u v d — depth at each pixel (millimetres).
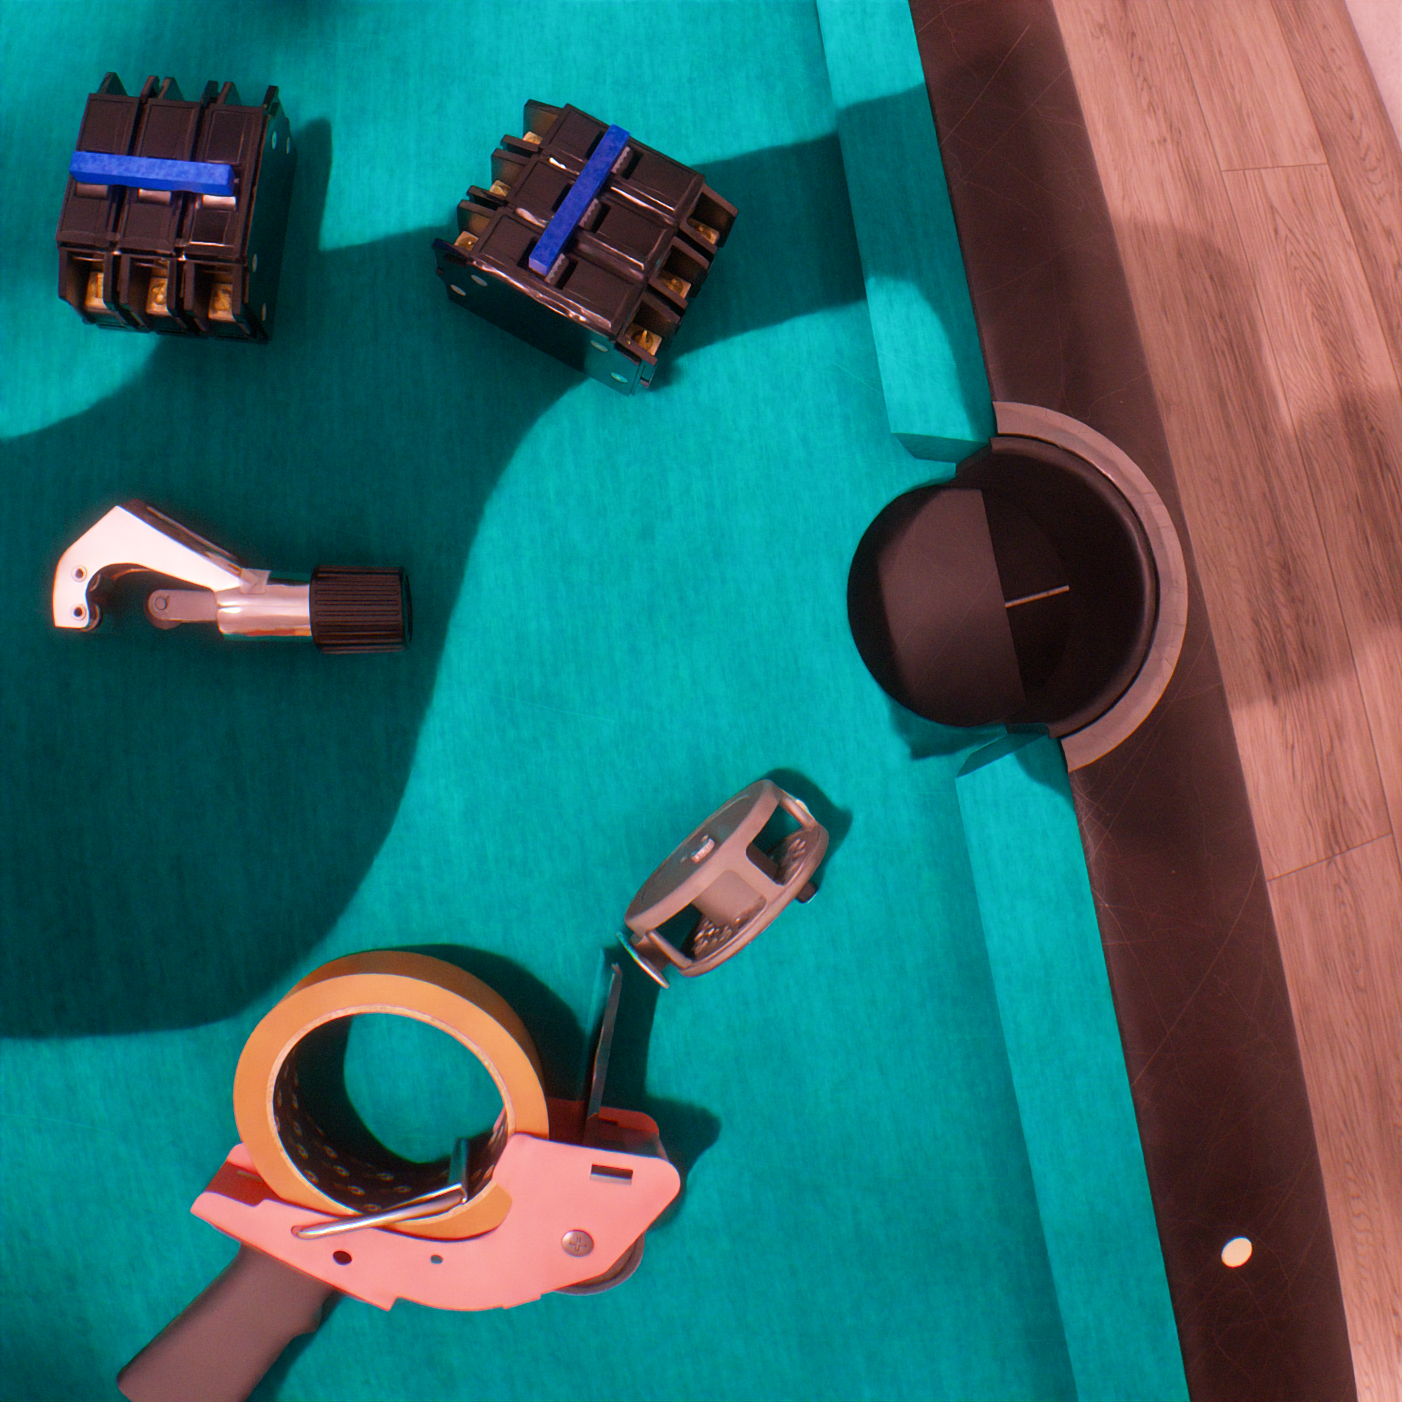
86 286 390
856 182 497
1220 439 1347
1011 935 358
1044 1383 285
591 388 462
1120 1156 318
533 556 422
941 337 471
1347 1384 274
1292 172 1576
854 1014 361
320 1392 224
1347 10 1764
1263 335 1435
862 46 530
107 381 403
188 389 412
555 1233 252
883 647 555
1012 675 562
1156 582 439
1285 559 1289
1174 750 408
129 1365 187
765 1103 335
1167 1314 283
